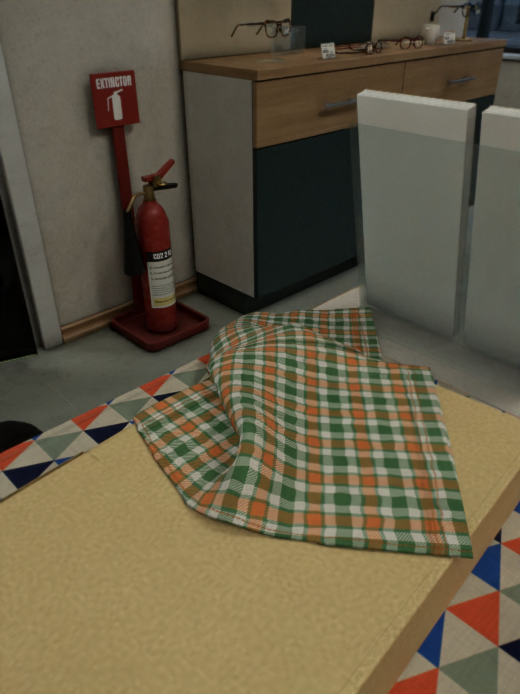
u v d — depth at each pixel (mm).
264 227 1974
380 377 422
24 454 429
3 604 271
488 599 328
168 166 1845
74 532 306
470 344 544
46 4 1592
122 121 1827
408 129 466
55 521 312
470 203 2945
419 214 504
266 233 1991
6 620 264
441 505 318
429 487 329
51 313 1932
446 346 559
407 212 512
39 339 1982
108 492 330
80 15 1663
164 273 1939
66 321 1996
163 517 314
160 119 1961
